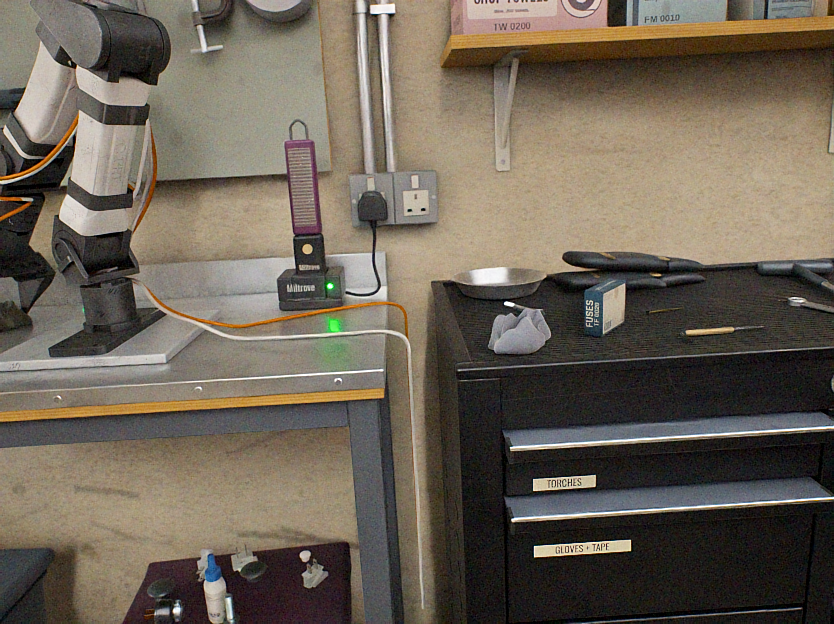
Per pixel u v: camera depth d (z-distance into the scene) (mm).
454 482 856
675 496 685
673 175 1119
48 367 750
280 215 1112
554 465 682
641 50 983
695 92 1087
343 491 1241
